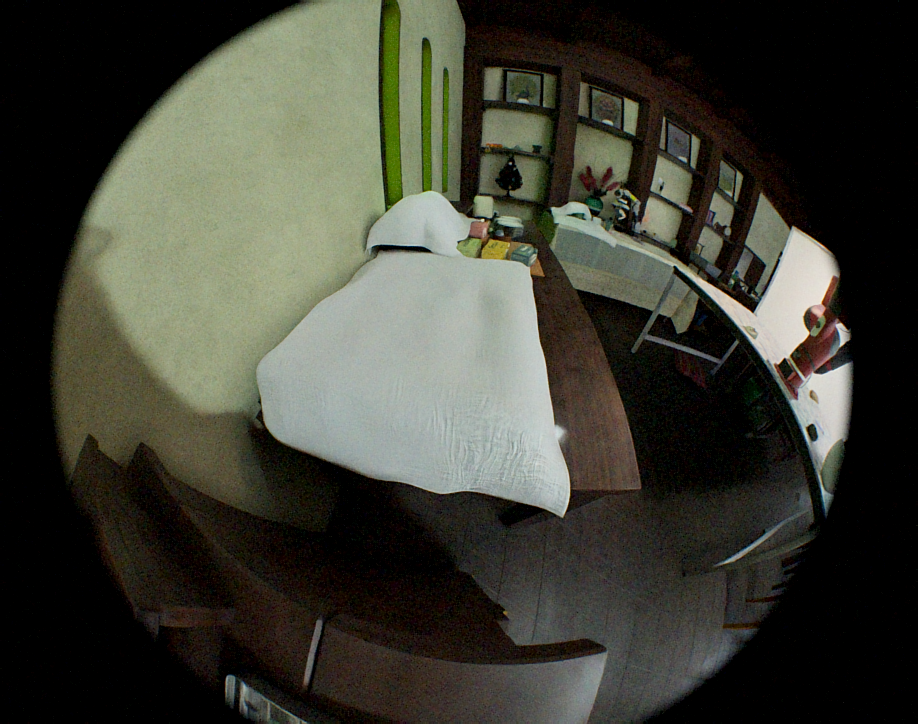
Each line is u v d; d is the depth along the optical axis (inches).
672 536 25.19
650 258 58.51
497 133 66.91
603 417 14.71
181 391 8.07
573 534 30.11
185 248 6.38
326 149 14.22
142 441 4.81
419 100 25.42
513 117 59.07
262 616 2.35
